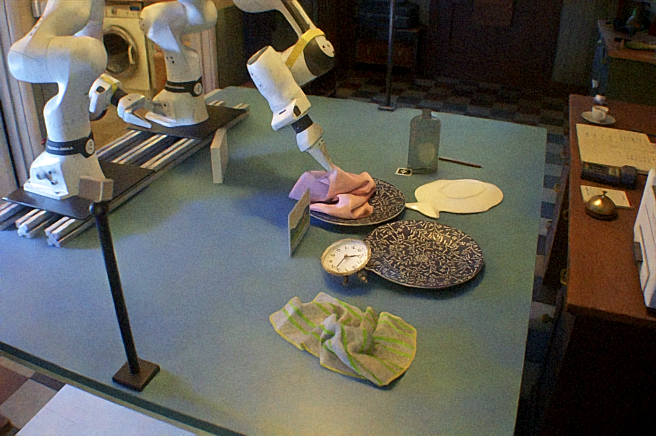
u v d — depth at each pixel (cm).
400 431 86.1
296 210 128.0
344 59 562.2
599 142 204.0
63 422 154.5
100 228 79.8
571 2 481.9
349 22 557.8
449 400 91.7
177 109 184.1
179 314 109.7
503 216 146.0
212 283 118.9
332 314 107.4
